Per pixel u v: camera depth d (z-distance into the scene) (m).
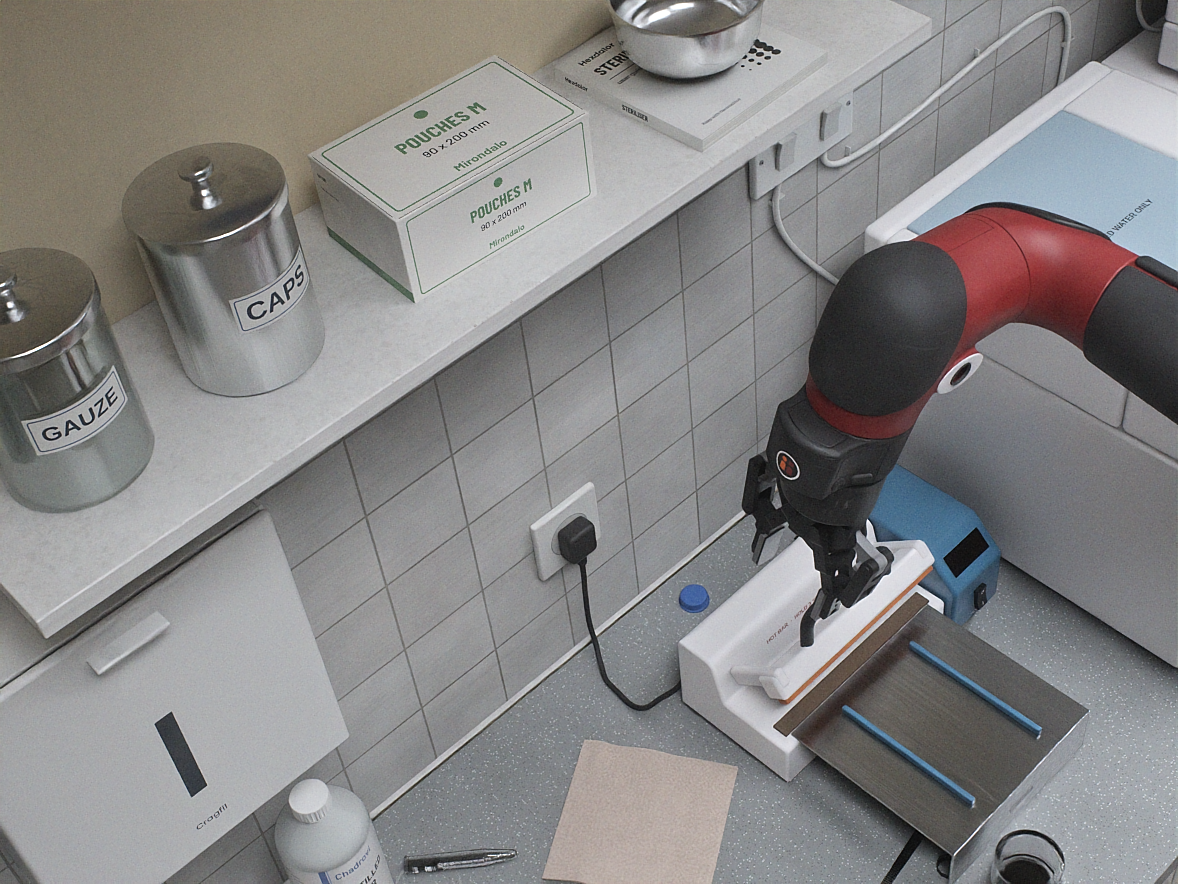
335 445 1.385
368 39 1.204
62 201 1.090
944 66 1.768
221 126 1.150
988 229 1.135
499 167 1.136
